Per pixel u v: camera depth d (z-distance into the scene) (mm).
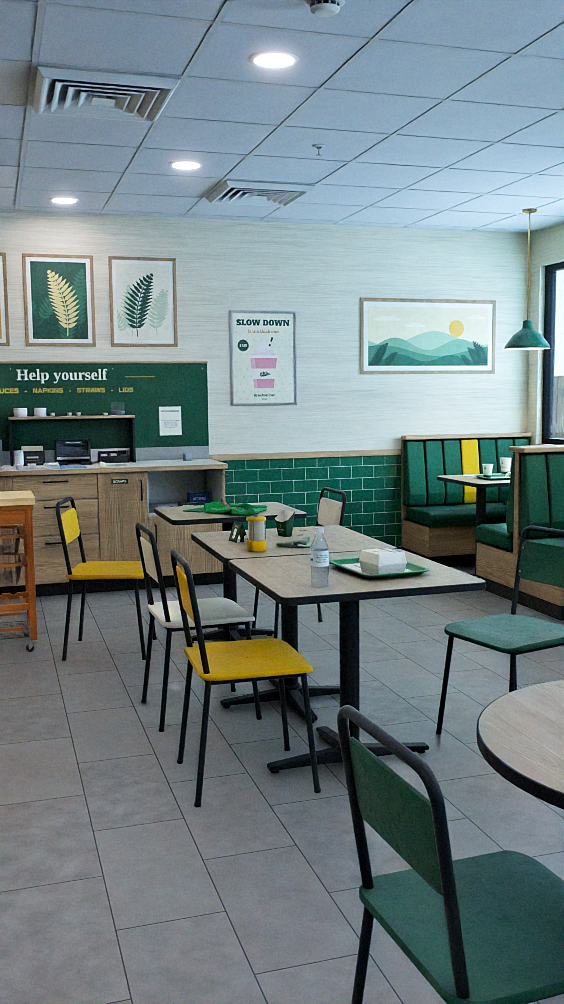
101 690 4541
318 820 3145
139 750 3775
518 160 5500
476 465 8017
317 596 3114
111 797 3339
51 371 7002
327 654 5124
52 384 7015
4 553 5473
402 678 4684
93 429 7140
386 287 7738
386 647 5252
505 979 1545
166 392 7274
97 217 6999
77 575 5001
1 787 3433
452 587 3264
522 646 3551
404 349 7841
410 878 1867
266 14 3334
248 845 2976
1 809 3251
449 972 1566
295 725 4040
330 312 7618
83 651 5230
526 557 4004
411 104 4401
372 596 3175
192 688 4558
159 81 3975
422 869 1540
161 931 2506
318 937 2472
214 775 3522
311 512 7749
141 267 7130
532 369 8151
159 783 3455
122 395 7177
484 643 3652
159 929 2515
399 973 2316
